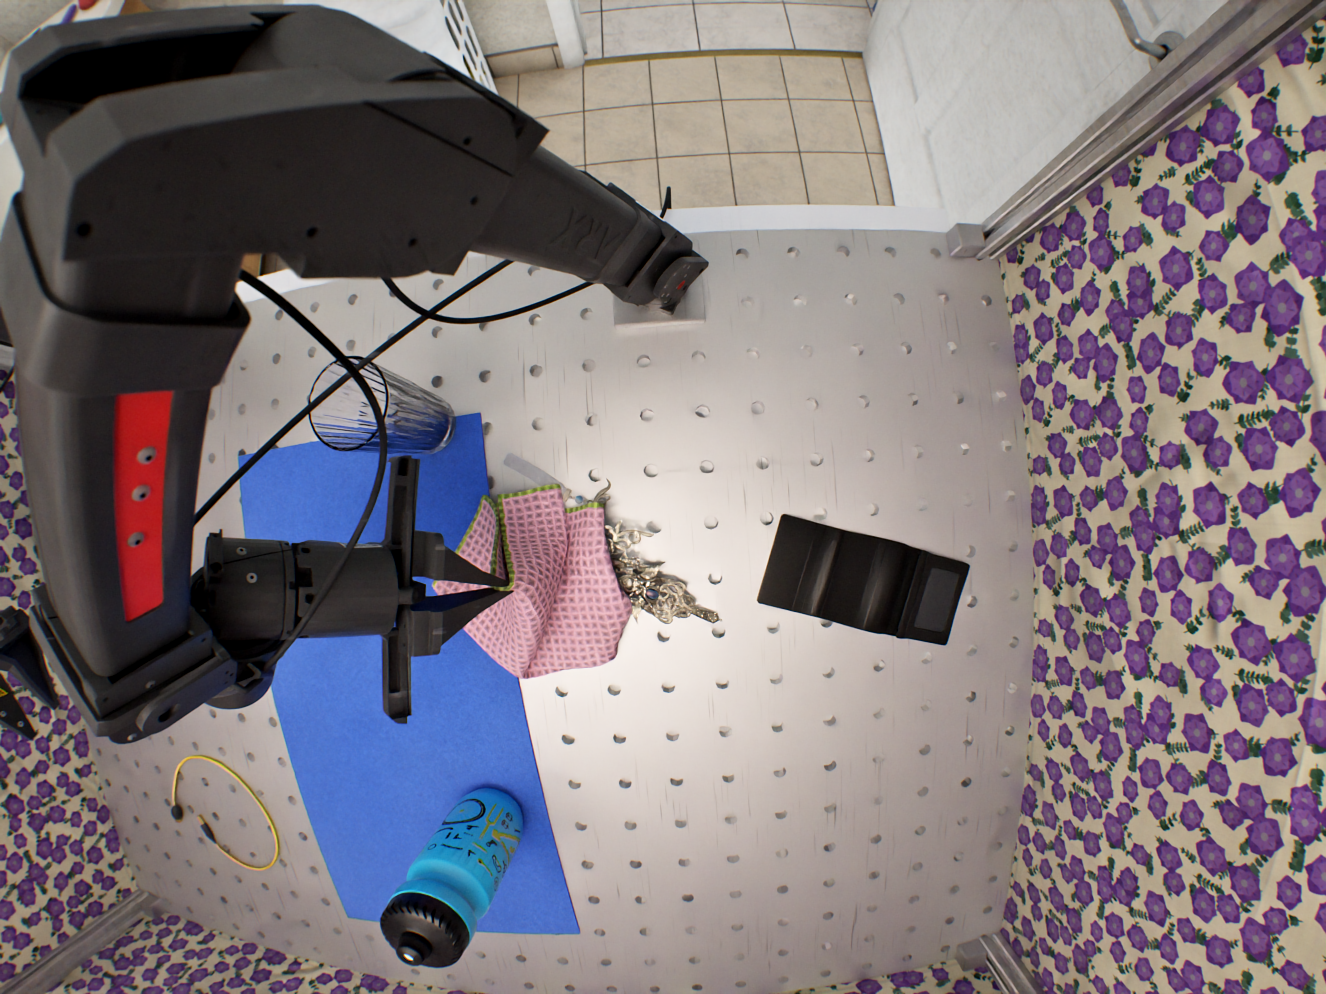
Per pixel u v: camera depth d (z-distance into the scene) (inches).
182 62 3.50
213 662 7.38
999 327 19.37
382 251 4.86
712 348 19.26
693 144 54.05
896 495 19.11
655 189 53.81
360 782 18.43
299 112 2.93
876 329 19.33
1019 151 31.06
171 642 6.62
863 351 19.29
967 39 32.93
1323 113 5.31
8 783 12.54
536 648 16.91
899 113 48.13
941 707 18.83
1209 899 8.30
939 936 18.40
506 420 19.13
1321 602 7.05
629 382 19.20
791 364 19.26
